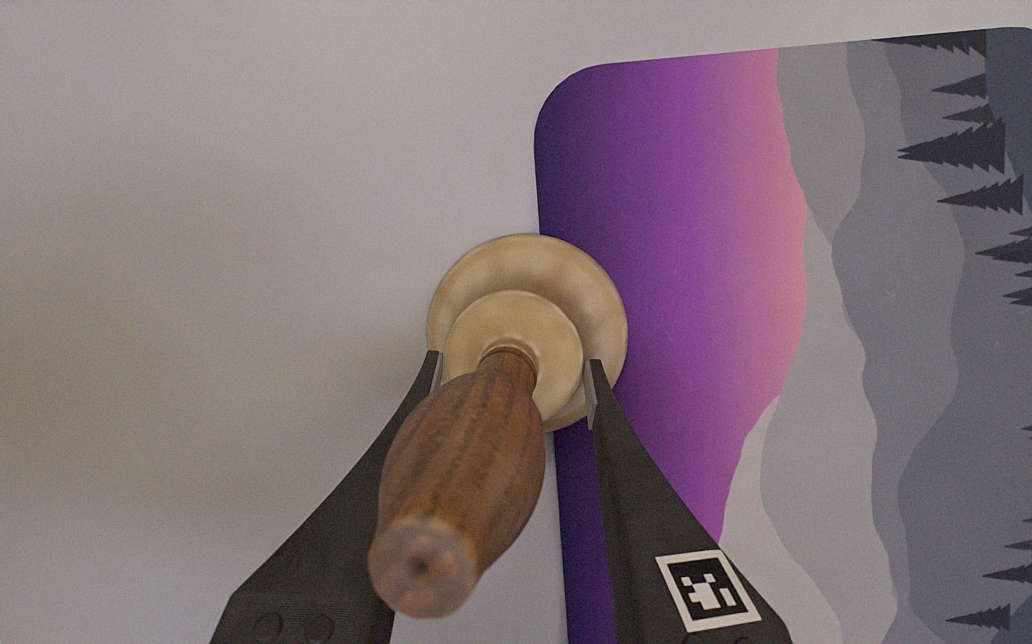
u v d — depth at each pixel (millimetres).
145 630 239
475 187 213
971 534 218
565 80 203
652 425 217
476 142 211
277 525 231
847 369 212
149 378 226
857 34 202
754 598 98
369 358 222
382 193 214
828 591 222
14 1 210
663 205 207
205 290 221
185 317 222
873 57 199
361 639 90
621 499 117
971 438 213
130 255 220
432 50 208
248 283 220
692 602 97
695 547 107
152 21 210
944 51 198
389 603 59
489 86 208
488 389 87
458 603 58
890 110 201
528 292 162
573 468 220
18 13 211
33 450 231
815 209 206
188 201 217
